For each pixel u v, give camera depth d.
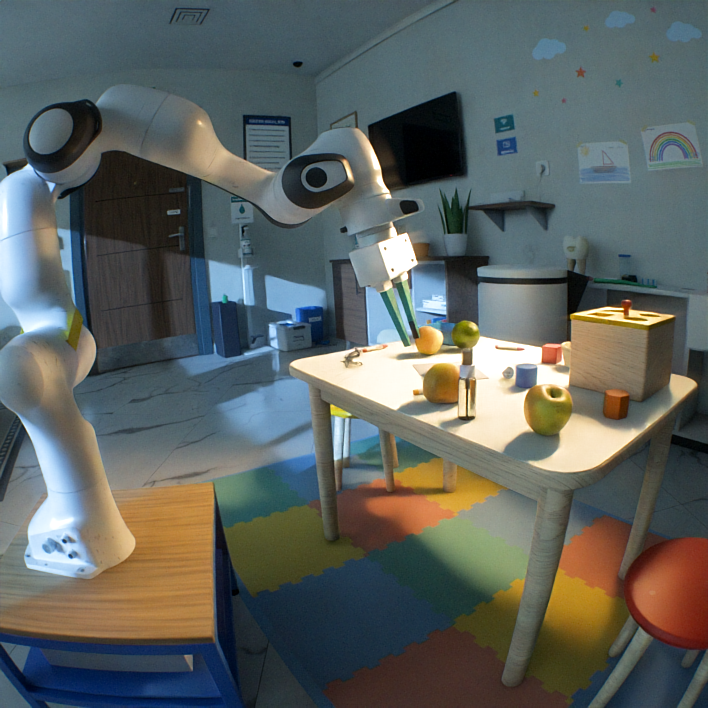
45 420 0.517
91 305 3.220
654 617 0.426
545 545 0.548
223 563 0.897
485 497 1.351
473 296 2.562
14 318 2.859
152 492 0.861
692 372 1.443
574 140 1.915
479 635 0.784
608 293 1.675
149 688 0.506
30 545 0.567
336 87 3.608
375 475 1.564
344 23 2.752
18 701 0.479
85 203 3.040
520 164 2.247
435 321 2.680
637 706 0.482
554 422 0.554
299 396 2.537
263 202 0.734
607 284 1.673
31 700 0.427
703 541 0.543
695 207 1.456
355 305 3.236
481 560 1.043
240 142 3.641
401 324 0.749
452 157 2.591
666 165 1.524
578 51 1.705
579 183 1.962
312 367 1.050
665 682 0.509
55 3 1.576
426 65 2.647
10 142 2.539
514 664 0.611
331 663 0.742
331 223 4.068
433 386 0.732
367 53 3.141
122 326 3.389
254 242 3.886
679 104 1.359
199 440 1.948
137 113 0.520
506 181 2.361
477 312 2.599
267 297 4.037
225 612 0.739
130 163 3.174
